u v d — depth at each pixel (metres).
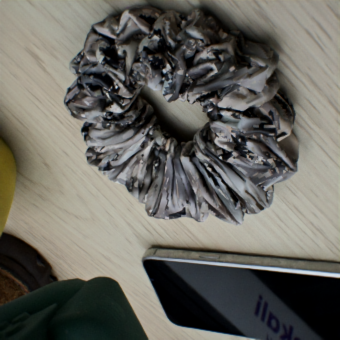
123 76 0.195
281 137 0.191
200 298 0.300
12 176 0.286
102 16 0.209
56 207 0.316
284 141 0.201
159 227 0.288
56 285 0.078
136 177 0.246
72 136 0.266
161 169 0.227
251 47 0.182
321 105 0.196
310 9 0.174
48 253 0.359
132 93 0.200
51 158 0.286
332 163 0.212
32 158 0.293
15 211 0.339
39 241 0.353
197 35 0.174
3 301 0.334
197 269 0.282
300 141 0.211
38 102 0.259
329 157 0.211
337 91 0.190
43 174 0.299
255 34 0.188
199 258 0.278
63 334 0.069
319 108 0.197
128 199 0.282
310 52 0.184
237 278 0.274
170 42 0.184
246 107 0.183
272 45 0.188
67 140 0.270
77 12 0.213
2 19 0.232
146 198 0.248
